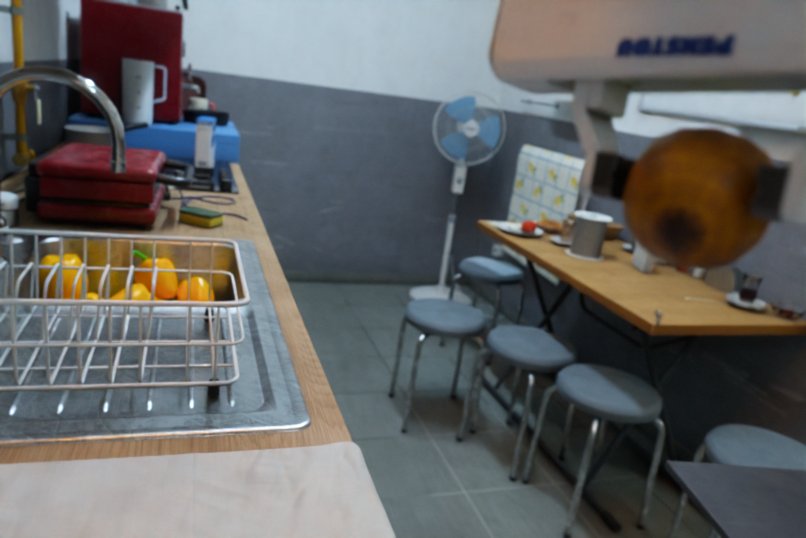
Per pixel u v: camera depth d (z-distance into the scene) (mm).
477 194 4163
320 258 3965
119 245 1274
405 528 1899
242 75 3495
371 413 2523
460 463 2268
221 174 1989
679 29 225
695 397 2409
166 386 710
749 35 208
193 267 1331
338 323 3384
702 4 220
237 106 3537
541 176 3347
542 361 2129
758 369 2150
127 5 2254
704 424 2363
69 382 729
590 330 3043
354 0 3554
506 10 284
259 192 3721
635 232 249
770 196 209
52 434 622
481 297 4143
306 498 585
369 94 3743
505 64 284
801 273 2012
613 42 244
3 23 1504
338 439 688
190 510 548
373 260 4080
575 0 258
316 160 3767
